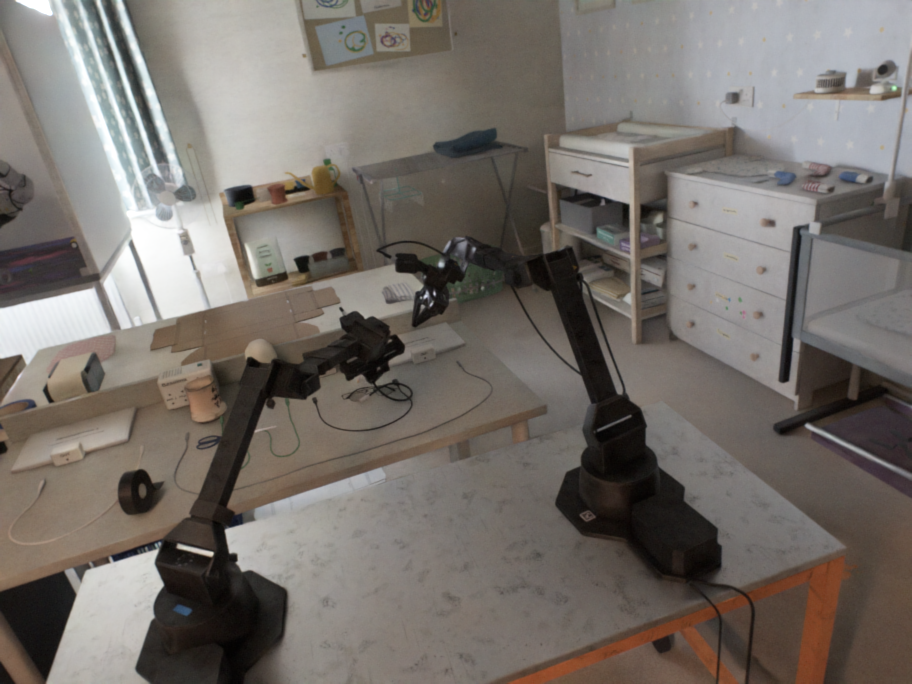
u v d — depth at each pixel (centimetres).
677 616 84.6
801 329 210.8
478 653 82.5
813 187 214.5
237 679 83.0
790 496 203.7
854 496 199.8
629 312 317.1
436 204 420.4
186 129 353.9
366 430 136.1
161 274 377.5
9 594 143.6
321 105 373.4
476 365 157.1
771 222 229.4
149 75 326.3
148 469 134.4
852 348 194.1
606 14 355.7
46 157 222.3
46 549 114.5
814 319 205.0
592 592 88.9
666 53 317.7
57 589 166.8
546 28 402.4
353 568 99.6
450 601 91.0
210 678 78.4
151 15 329.1
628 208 375.8
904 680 145.0
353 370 134.0
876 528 186.8
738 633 161.6
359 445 131.5
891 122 219.4
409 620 88.9
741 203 240.9
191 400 146.4
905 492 196.1
